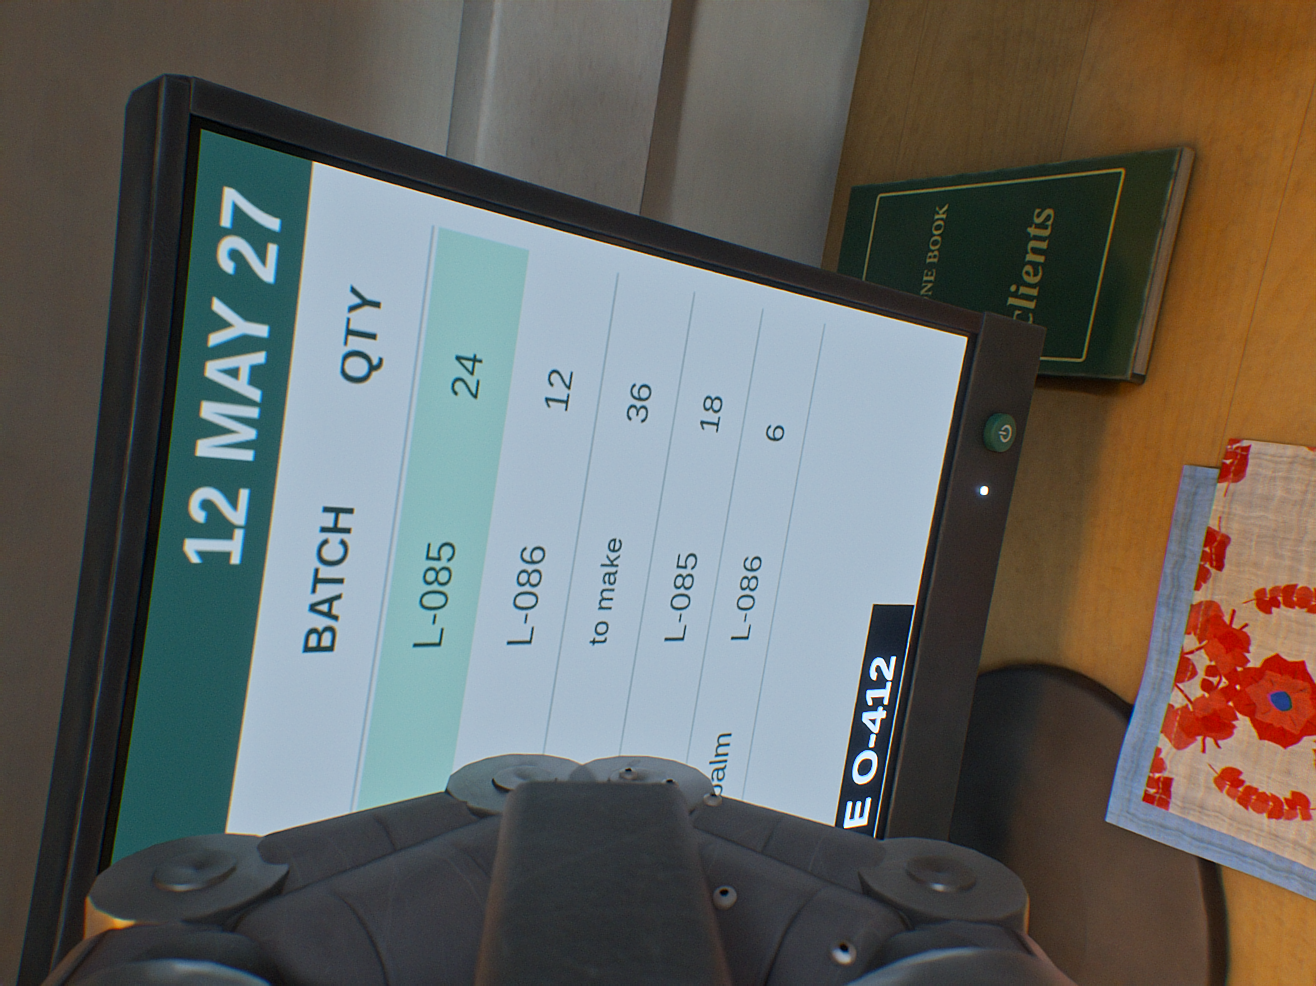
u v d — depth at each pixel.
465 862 0.118
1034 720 0.521
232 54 0.471
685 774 0.147
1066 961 0.497
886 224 0.619
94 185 0.449
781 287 0.359
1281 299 0.463
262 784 0.281
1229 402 0.475
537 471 0.313
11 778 0.471
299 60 0.487
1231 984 0.463
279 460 0.268
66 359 0.453
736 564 0.369
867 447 0.399
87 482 0.466
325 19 0.491
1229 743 0.463
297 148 0.258
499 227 0.293
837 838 0.130
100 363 0.461
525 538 0.315
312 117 0.258
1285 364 0.459
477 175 0.285
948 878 0.123
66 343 0.452
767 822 0.133
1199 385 0.486
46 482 0.457
